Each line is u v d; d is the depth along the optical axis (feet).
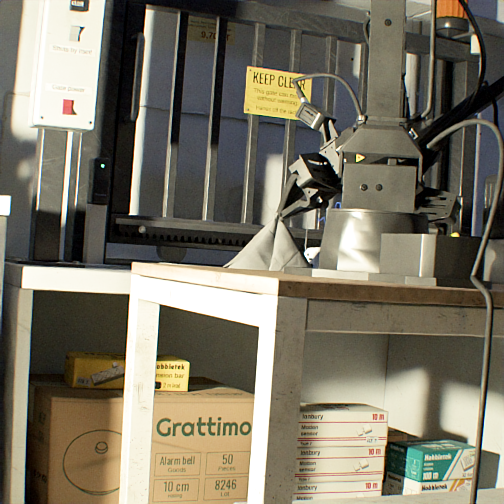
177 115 5.755
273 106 5.992
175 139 5.755
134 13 5.589
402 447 5.788
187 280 3.790
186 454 5.130
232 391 5.515
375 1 3.881
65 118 4.688
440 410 6.594
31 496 5.097
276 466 3.069
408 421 6.933
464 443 5.957
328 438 5.441
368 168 4.026
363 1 6.918
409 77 7.262
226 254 6.713
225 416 5.225
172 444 5.094
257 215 6.797
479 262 3.432
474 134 6.557
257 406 3.126
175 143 5.755
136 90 5.452
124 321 6.438
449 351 6.552
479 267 3.434
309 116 4.812
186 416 5.127
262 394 3.097
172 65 6.520
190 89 6.576
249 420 5.287
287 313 3.069
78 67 4.705
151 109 6.471
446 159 6.665
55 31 4.652
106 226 5.529
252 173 5.956
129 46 5.584
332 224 3.985
